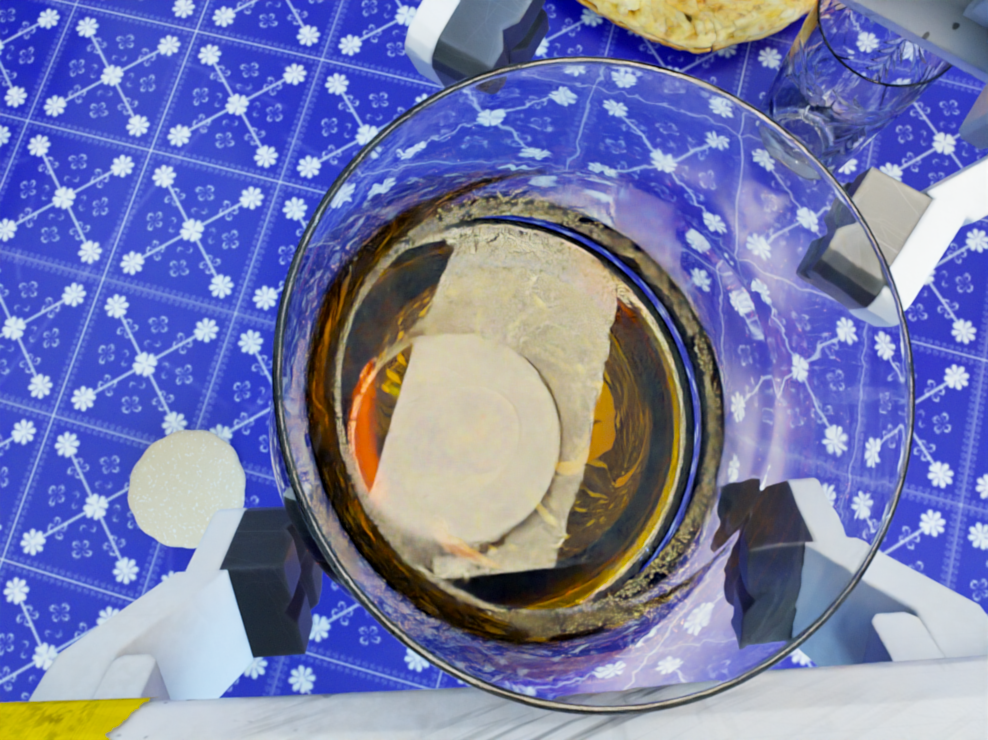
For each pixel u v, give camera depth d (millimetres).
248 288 465
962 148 471
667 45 471
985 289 454
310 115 484
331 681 423
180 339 460
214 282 466
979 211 108
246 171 479
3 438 452
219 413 451
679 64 485
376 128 482
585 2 476
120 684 95
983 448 437
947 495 433
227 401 453
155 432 450
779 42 486
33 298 467
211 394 454
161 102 489
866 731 72
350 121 483
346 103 485
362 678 423
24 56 497
